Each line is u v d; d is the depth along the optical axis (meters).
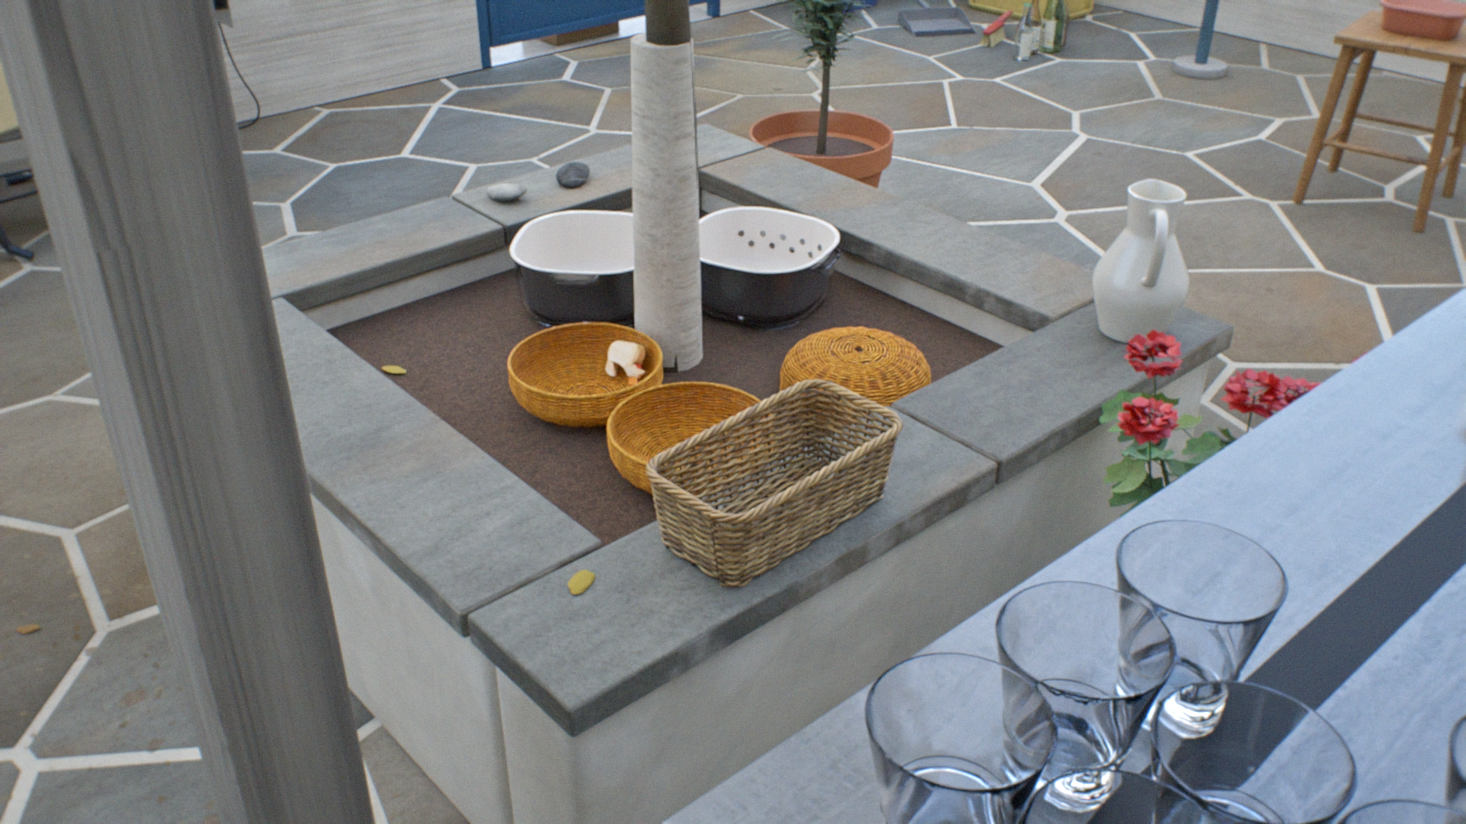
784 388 1.912
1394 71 4.812
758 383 1.970
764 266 2.290
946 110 4.129
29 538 2.169
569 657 1.312
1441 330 1.099
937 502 1.560
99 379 0.956
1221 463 0.921
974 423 1.703
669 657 1.321
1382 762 0.678
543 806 1.422
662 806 1.446
